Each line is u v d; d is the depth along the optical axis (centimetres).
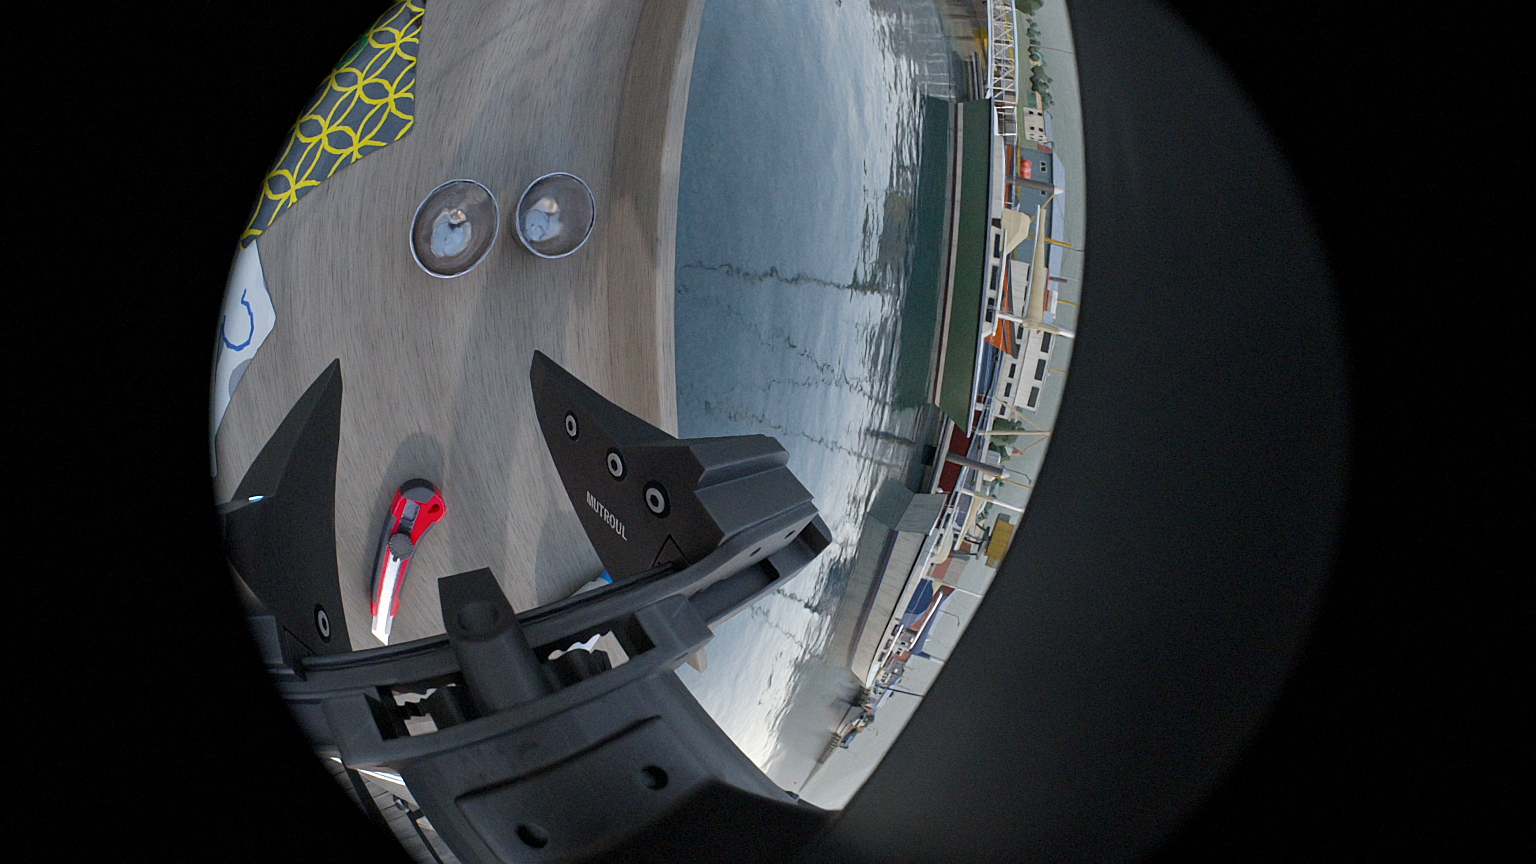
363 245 10.4
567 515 33.5
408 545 16.7
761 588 8.6
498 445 25.5
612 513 8.6
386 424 15.9
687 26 17.2
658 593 5.5
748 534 6.9
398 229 12.6
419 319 16.8
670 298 28.6
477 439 23.6
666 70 19.5
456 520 22.6
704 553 6.7
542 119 18.3
